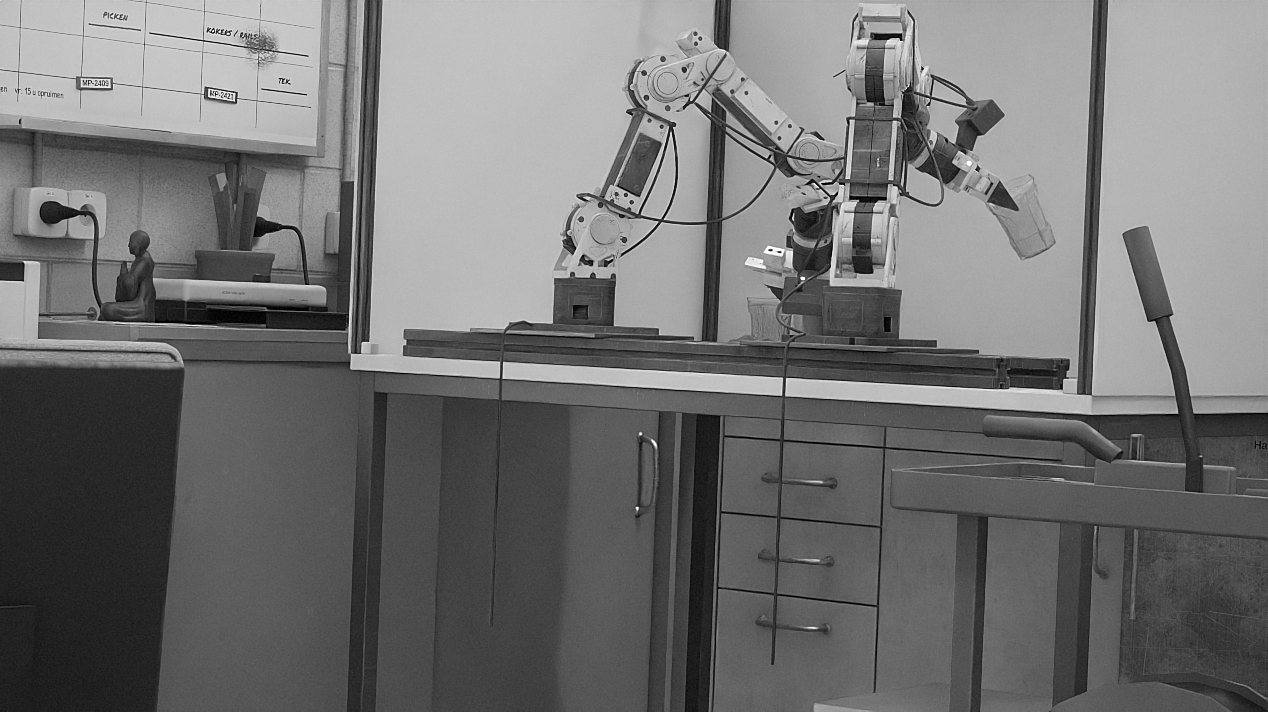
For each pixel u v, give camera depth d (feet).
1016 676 15.013
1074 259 13.590
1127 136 10.370
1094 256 10.261
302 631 13.771
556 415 15.487
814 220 12.549
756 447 16.151
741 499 16.215
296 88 16.154
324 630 13.900
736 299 14.906
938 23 14.112
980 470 9.329
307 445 13.746
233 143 15.467
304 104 16.214
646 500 16.206
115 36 15.005
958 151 12.434
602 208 12.196
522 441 15.252
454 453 14.790
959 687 8.926
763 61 14.814
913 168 14.196
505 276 13.603
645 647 16.257
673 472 16.210
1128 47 10.348
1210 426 11.181
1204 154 10.915
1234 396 11.281
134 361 9.144
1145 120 10.486
